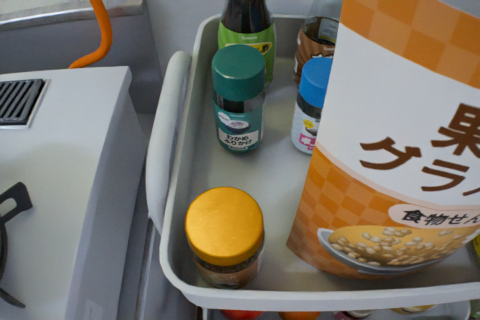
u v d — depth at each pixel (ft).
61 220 1.067
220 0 1.462
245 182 1.232
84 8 1.417
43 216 1.074
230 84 0.999
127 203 1.545
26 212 1.082
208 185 1.229
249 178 1.240
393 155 0.537
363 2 0.394
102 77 1.391
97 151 1.202
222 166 1.267
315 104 1.060
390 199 0.621
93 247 1.182
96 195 1.169
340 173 0.657
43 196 1.113
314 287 1.038
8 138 1.248
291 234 1.030
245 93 1.026
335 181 0.685
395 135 0.506
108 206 1.325
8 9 1.465
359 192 0.656
